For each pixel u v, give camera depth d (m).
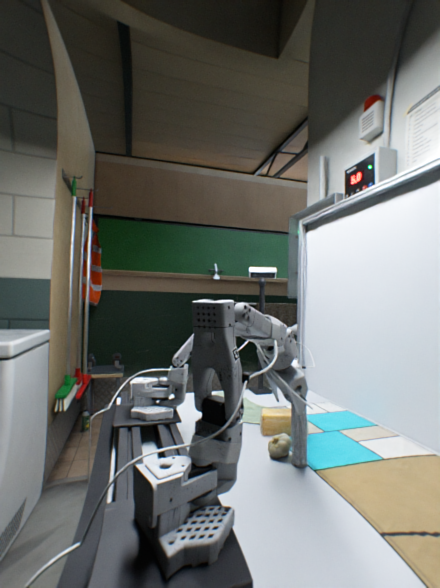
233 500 0.458
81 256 2.312
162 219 3.585
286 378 0.498
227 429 0.355
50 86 1.743
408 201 0.715
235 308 0.373
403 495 0.488
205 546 0.294
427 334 0.660
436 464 0.589
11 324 1.661
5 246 1.661
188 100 4.961
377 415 0.784
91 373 2.512
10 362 1.088
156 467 0.324
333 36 1.554
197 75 4.407
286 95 4.784
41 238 1.712
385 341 0.770
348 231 0.914
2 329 1.523
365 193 0.829
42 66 1.739
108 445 0.633
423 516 0.455
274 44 2.135
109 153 6.783
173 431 0.609
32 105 1.715
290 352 0.481
